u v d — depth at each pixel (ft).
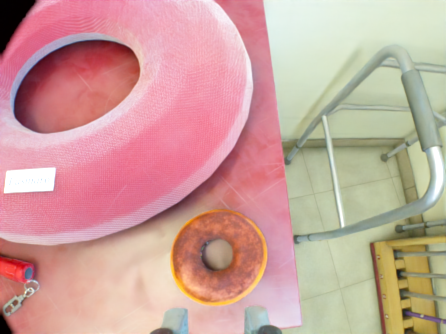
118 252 0.786
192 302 0.781
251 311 0.457
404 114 3.314
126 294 0.757
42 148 0.620
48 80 0.896
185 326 0.437
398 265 3.565
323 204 3.932
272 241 0.868
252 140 0.955
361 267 3.762
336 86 2.593
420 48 2.064
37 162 0.601
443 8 1.618
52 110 0.869
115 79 0.938
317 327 3.447
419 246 3.692
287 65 2.221
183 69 0.730
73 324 0.706
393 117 3.384
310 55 2.115
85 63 0.937
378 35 1.914
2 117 0.669
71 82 0.908
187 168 0.701
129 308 0.748
